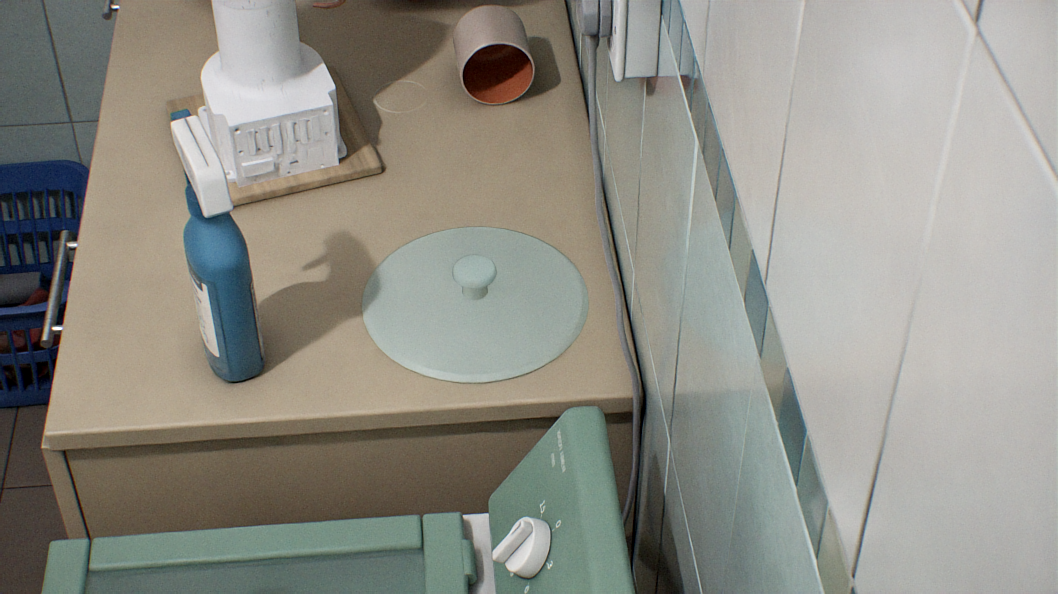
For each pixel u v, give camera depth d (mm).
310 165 1605
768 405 904
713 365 1073
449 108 1706
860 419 715
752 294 930
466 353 1422
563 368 1420
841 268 731
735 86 942
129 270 1517
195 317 1469
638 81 1333
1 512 2402
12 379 2561
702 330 1106
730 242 988
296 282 1504
